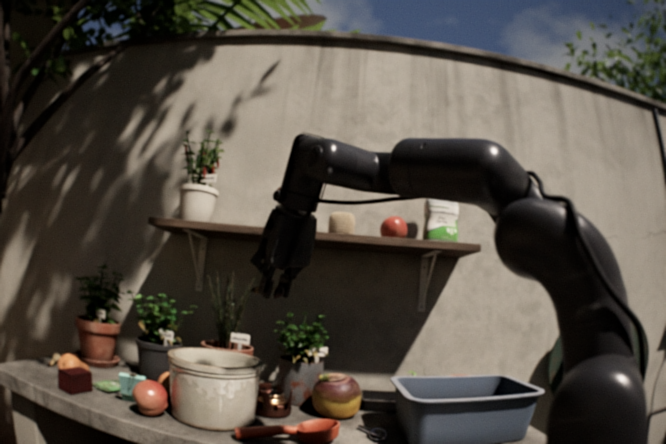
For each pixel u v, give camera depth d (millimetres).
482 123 1295
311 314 1163
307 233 711
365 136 1278
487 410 668
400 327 1157
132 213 1220
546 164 1268
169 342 988
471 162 424
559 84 1341
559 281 324
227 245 1203
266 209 1226
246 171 1251
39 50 727
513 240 351
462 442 660
